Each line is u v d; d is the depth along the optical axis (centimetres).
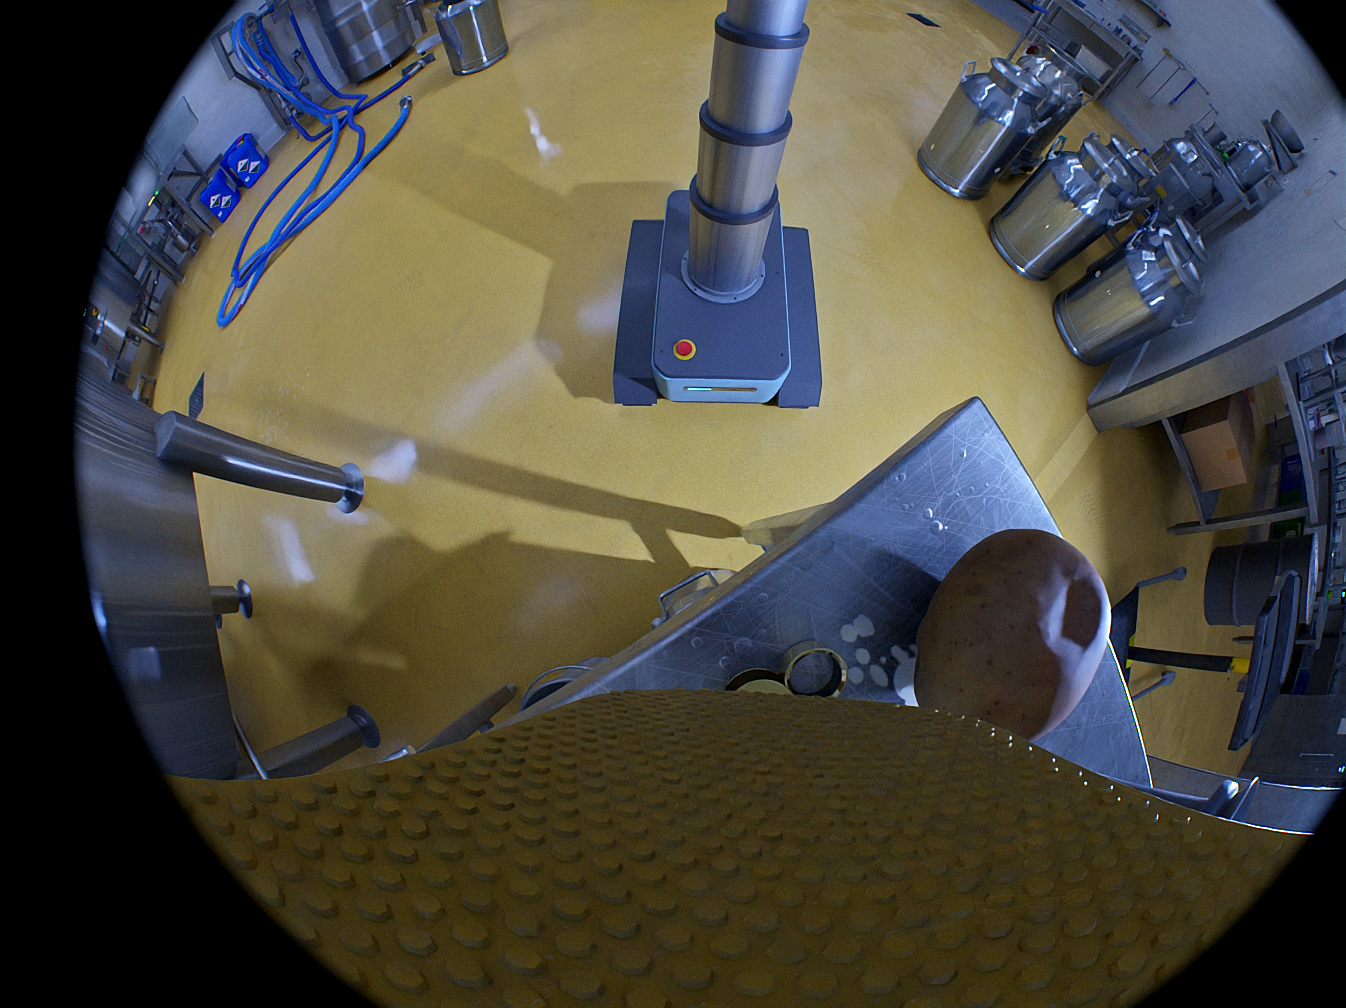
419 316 104.3
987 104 101.7
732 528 105.4
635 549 100.8
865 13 192.7
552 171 122.1
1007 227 131.7
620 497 103.1
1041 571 12.1
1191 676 117.4
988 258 140.3
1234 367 66.7
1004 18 276.3
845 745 6.8
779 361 90.7
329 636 77.3
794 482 110.2
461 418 100.5
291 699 65.1
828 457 113.0
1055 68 94.8
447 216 112.9
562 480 101.7
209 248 84.3
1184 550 130.1
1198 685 117.1
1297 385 56.3
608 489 103.0
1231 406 90.4
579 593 96.3
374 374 98.1
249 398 84.3
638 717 7.3
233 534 72.0
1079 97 100.1
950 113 117.2
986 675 10.9
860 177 139.4
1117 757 16.7
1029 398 128.4
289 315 94.5
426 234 110.4
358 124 118.5
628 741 5.9
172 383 66.2
